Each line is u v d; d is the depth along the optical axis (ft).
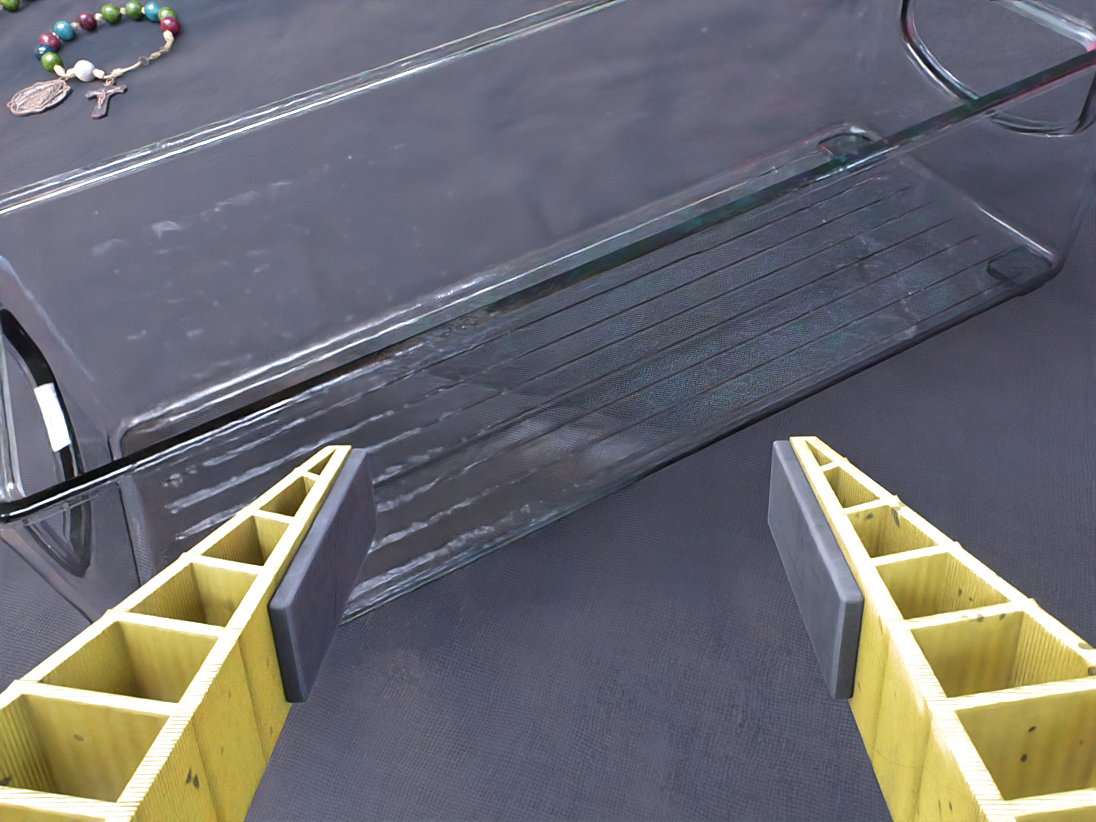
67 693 0.224
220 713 0.231
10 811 0.193
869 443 0.726
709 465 0.729
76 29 1.421
